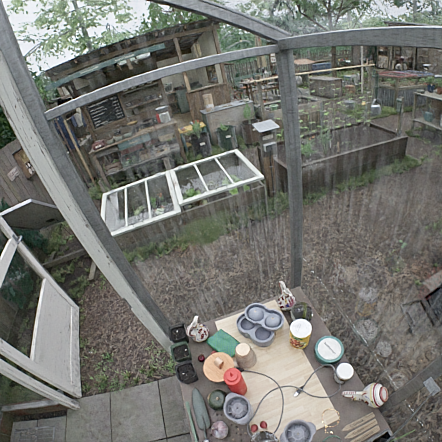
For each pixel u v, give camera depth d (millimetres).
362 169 2894
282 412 672
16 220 2199
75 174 628
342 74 10487
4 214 1869
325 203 2756
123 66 7628
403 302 1592
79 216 667
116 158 4457
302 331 792
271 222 2697
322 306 1775
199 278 2292
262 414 685
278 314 912
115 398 1504
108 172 4190
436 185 2536
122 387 1568
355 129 3364
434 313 1390
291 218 938
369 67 2810
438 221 2065
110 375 1659
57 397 1301
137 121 4023
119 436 1280
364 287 1800
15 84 439
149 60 7698
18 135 497
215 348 885
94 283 2522
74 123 4603
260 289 2047
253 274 2190
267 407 700
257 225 2711
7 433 1257
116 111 4052
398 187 2685
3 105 446
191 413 730
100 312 2185
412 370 1210
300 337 776
